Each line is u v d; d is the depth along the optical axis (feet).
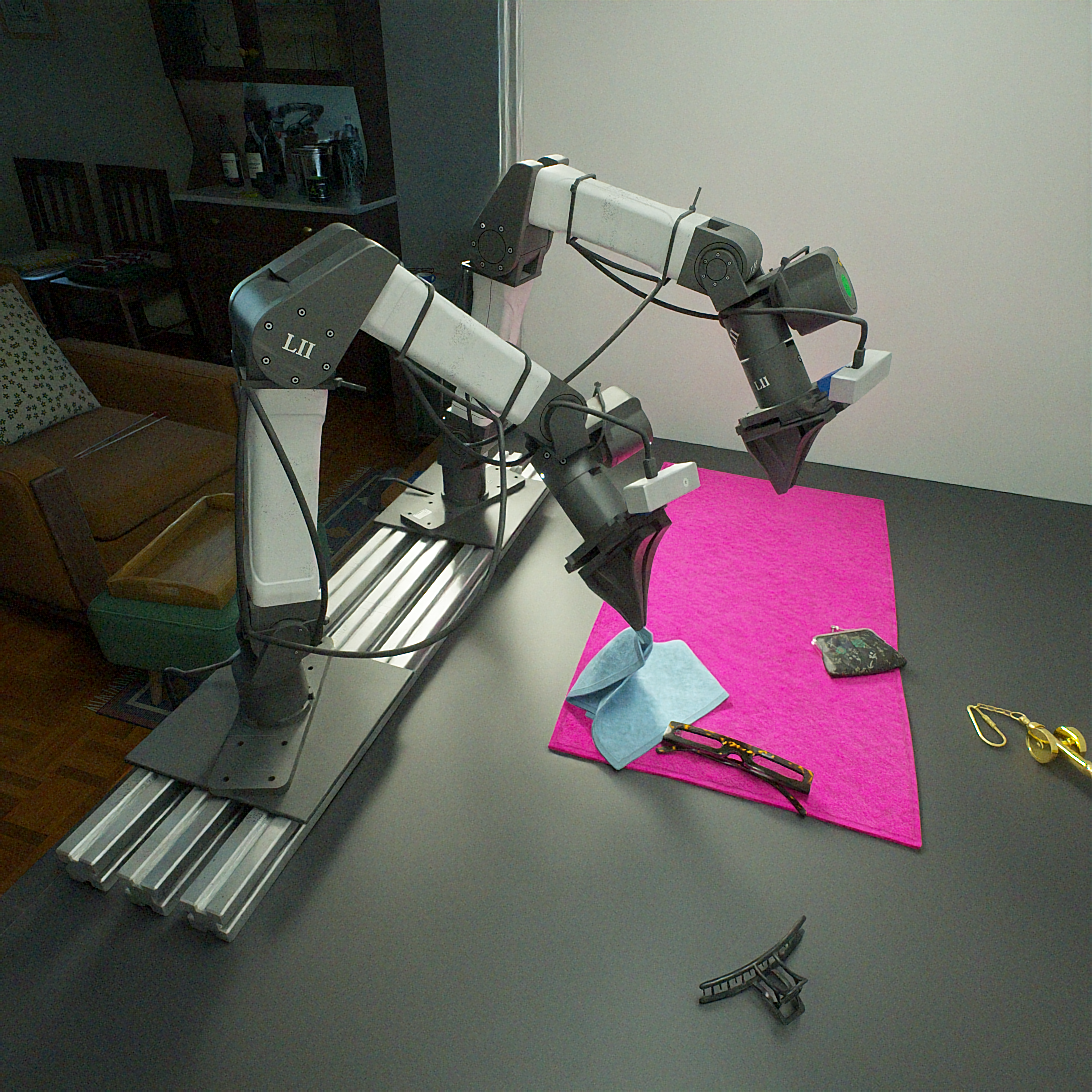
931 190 3.420
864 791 2.334
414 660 2.674
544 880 2.079
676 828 2.225
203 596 5.399
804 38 3.293
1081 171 3.213
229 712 2.389
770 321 2.434
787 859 2.146
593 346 4.359
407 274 1.809
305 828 2.165
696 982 1.859
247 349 1.710
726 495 3.905
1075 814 2.296
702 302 4.018
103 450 7.161
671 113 3.610
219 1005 1.803
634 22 3.473
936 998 1.841
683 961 1.901
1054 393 3.680
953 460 4.005
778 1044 1.749
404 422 9.539
